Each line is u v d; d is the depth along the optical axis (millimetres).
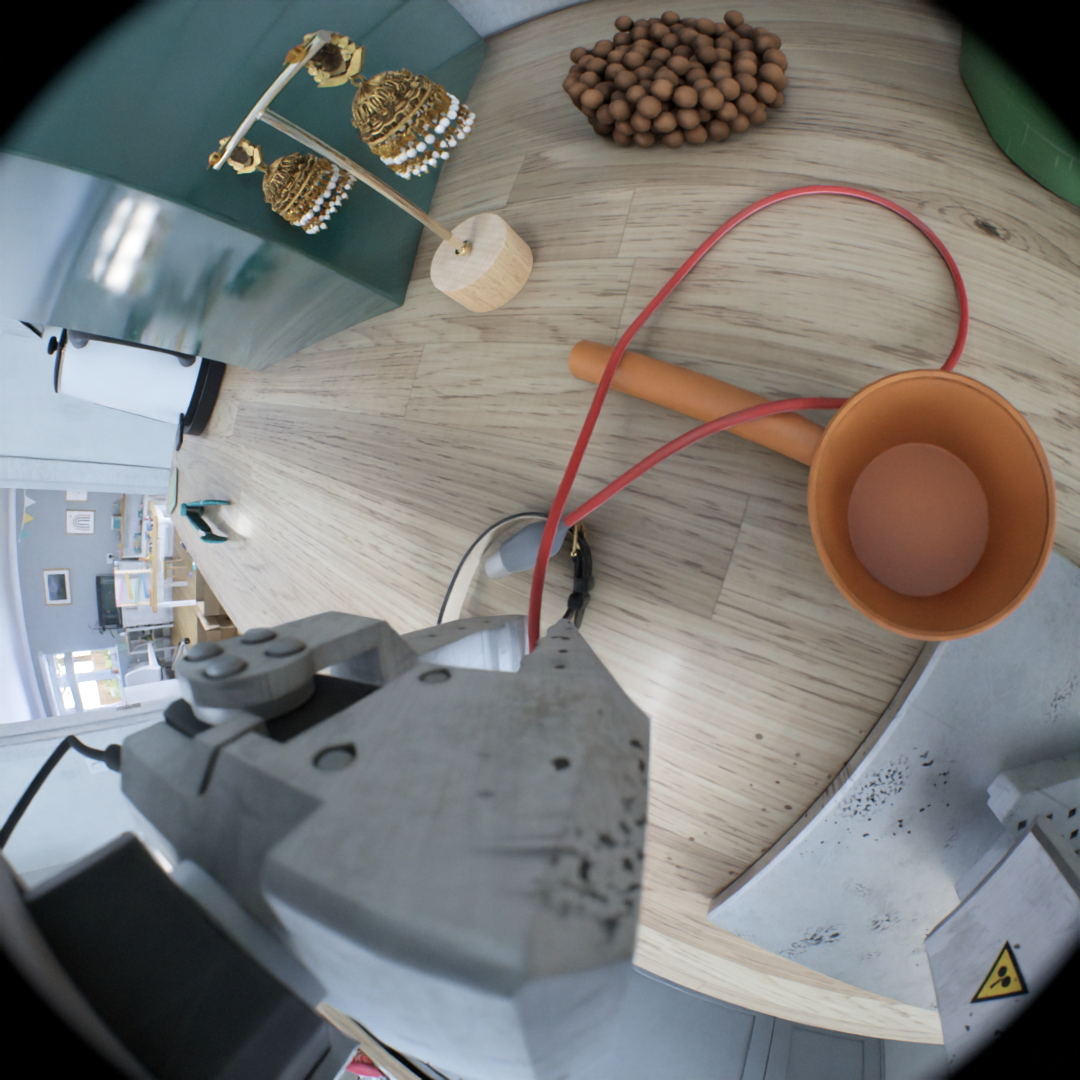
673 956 118
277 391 279
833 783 94
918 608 72
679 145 111
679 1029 561
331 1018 439
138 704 1035
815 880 86
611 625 138
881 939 67
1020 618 61
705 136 103
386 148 73
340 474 221
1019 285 56
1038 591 57
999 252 57
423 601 184
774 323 107
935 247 72
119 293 128
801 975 87
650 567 131
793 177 95
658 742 129
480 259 141
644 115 98
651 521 131
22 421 490
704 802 119
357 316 209
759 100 84
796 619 107
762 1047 449
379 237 170
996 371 68
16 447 491
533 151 154
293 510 254
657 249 126
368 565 206
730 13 65
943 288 74
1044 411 58
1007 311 61
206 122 72
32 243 57
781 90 84
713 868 114
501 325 162
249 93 78
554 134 147
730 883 110
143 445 859
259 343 240
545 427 151
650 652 131
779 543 110
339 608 222
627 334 117
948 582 74
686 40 79
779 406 85
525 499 156
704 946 111
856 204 85
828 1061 332
